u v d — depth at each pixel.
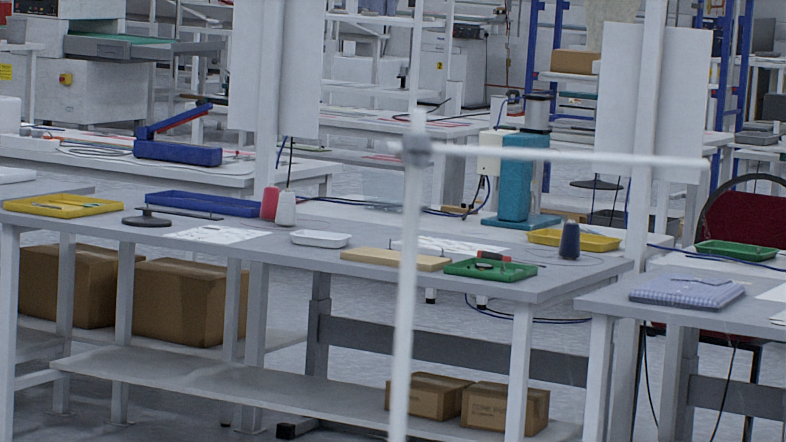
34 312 7.286
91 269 7.099
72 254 6.724
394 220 6.528
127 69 14.997
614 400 6.131
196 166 6.859
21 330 6.806
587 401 5.272
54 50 14.621
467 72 19.511
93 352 6.542
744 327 5.020
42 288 7.250
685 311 5.132
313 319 6.750
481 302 9.175
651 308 5.142
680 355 5.841
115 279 7.202
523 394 5.366
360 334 6.693
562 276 5.540
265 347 7.030
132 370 6.323
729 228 7.002
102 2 15.020
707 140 9.528
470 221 6.619
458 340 6.534
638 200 6.032
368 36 15.474
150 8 15.465
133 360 6.465
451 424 5.901
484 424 5.853
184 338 6.981
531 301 5.271
